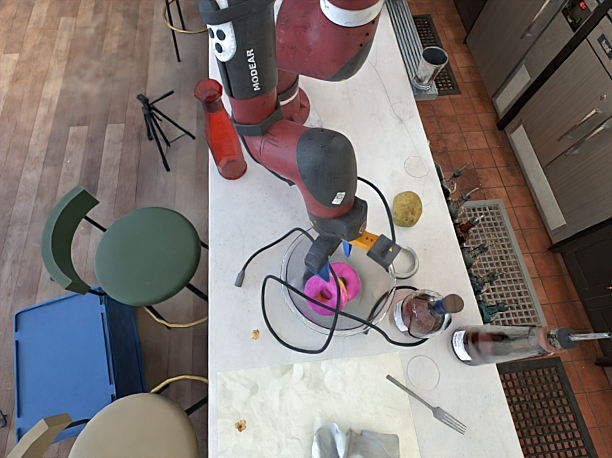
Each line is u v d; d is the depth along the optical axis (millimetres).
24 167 2136
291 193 900
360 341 756
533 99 2004
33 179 2104
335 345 752
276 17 597
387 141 974
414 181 923
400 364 738
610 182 1586
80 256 1916
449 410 706
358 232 537
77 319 1477
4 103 2332
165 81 2444
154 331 1767
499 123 2322
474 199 2121
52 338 1444
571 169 1789
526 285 1901
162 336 1758
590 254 1731
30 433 753
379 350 750
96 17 2691
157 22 2685
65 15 2692
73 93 2381
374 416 698
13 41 2567
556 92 1839
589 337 442
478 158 2245
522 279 1921
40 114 2302
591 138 1610
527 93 2046
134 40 2600
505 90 2261
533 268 1952
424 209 890
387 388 719
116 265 1127
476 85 2500
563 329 478
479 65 2483
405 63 1112
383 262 539
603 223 1692
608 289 1643
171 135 2259
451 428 693
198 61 2529
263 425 687
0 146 2193
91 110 2325
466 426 695
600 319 1699
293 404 703
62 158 2169
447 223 876
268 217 871
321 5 535
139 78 2450
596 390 1706
